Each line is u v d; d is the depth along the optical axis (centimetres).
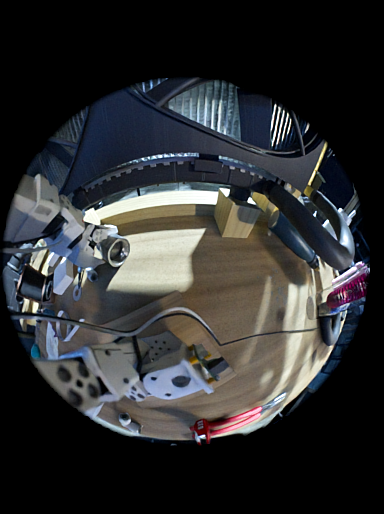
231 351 11.3
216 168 10.6
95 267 18.1
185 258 19.9
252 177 11.5
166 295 14.9
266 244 22.1
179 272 18.5
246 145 5.5
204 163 10.0
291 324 11.4
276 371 6.4
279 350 9.1
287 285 16.2
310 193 8.4
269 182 10.5
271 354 9.2
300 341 8.3
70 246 7.9
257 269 18.6
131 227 24.8
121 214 23.1
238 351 11.1
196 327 12.4
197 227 24.1
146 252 20.6
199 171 12.0
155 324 12.6
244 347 11.3
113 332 6.2
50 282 14.4
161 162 10.1
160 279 17.8
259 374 7.3
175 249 20.9
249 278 17.7
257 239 22.8
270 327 12.3
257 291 16.3
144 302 15.7
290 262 19.3
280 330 11.5
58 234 5.2
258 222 26.7
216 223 25.0
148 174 11.7
